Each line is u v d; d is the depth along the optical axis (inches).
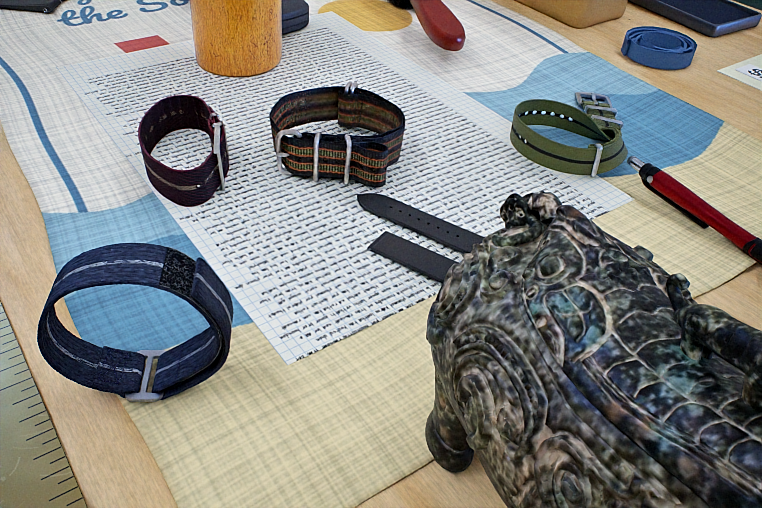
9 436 10.25
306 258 13.76
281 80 19.69
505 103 19.39
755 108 20.08
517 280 8.11
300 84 19.56
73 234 13.94
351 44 21.88
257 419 10.77
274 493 9.80
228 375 11.41
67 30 21.56
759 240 14.29
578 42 23.16
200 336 11.04
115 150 16.45
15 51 20.22
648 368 6.43
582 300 7.20
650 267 7.70
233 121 17.76
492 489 10.10
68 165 15.84
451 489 10.06
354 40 22.13
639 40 23.39
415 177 16.22
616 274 7.39
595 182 16.48
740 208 15.97
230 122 17.71
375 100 16.87
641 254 7.91
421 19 21.44
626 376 6.43
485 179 16.32
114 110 17.86
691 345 6.33
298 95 16.96
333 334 12.22
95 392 11.04
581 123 17.90
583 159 16.17
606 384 6.47
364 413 10.96
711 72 21.86
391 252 13.83
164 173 14.51
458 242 14.17
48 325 10.20
